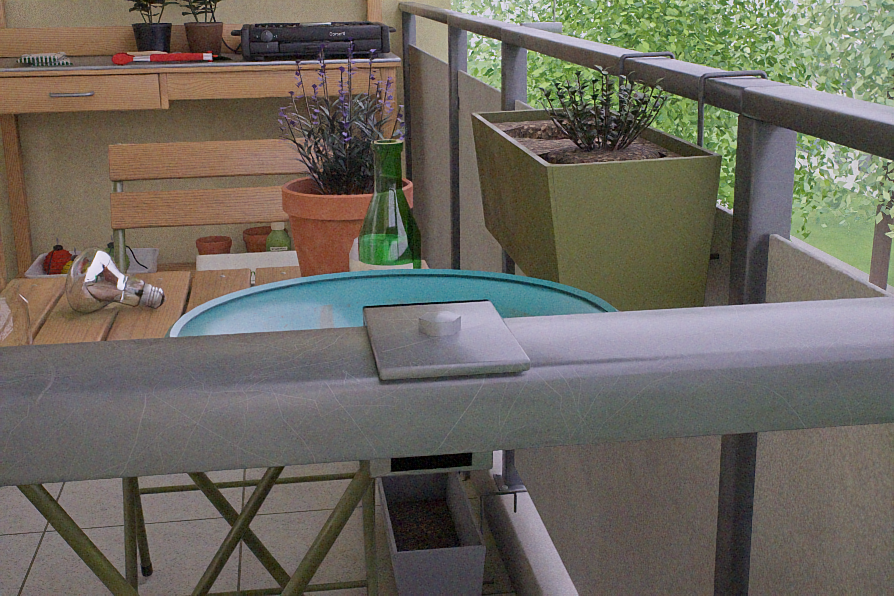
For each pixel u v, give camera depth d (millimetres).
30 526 2432
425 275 545
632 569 1499
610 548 1599
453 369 305
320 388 307
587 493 1710
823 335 336
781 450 1020
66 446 301
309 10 3660
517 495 2260
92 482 2636
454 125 2751
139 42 3441
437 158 3143
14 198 3630
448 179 2958
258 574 2223
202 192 1930
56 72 3173
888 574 847
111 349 334
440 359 308
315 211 1335
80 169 3689
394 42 3723
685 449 1270
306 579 1186
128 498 1868
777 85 1019
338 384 308
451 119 2747
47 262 3547
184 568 2250
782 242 996
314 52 3292
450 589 2036
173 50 3565
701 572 1241
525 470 2163
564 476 1851
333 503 2512
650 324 349
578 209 1030
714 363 321
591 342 333
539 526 2134
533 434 319
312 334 344
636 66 1302
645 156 1097
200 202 1928
